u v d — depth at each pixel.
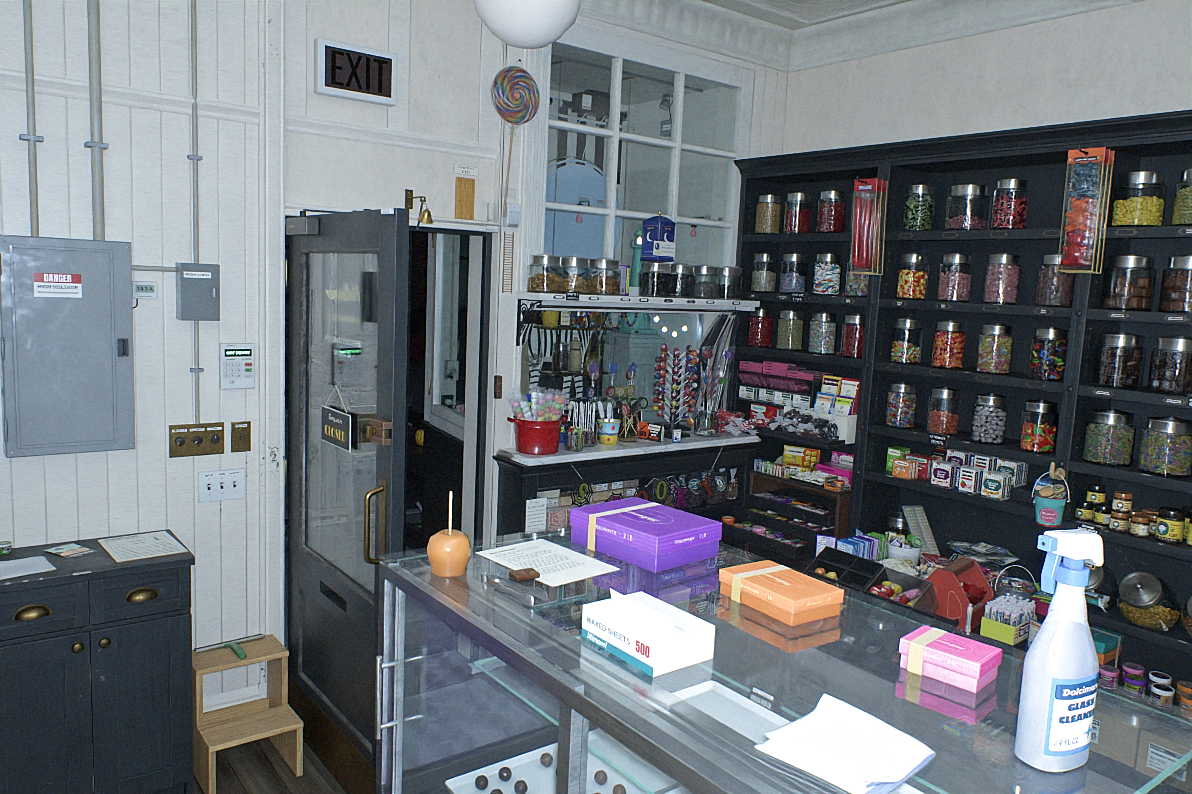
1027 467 3.795
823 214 4.349
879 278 4.091
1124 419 3.343
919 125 4.252
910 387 4.060
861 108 4.506
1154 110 3.449
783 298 4.552
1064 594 3.350
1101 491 3.471
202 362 3.209
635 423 4.575
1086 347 3.411
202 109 3.088
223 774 3.212
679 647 1.245
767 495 4.652
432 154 3.699
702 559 1.753
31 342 2.785
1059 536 0.992
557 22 2.434
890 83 4.367
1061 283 3.480
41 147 2.829
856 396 4.260
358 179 3.520
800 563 4.032
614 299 4.078
